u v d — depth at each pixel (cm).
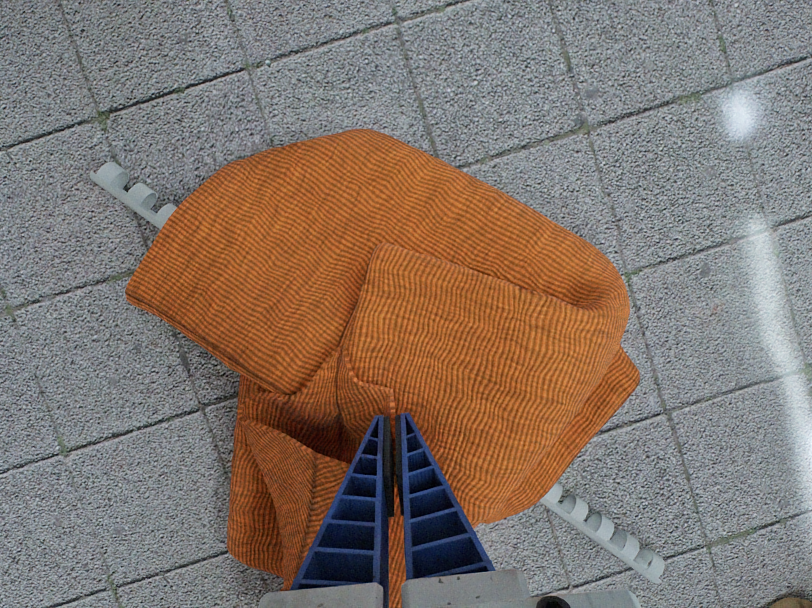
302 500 19.6
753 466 24.3
